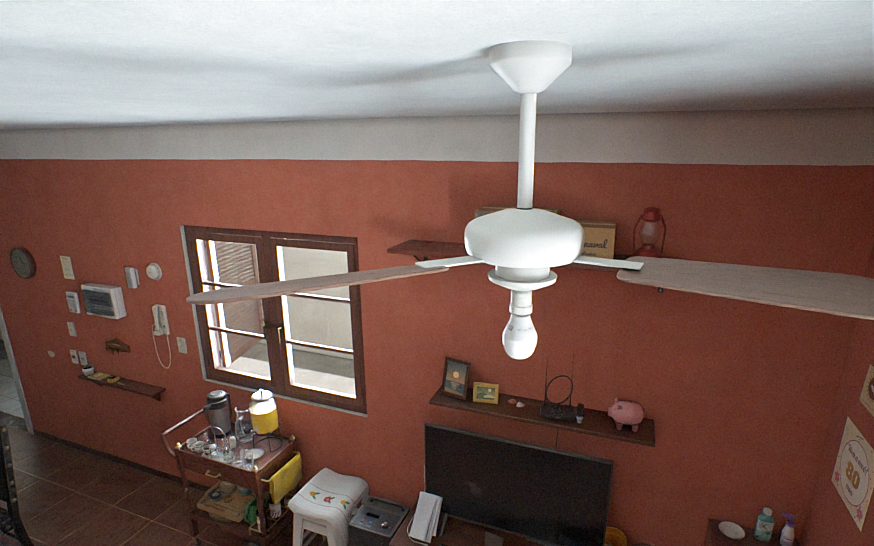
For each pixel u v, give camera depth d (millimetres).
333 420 3080
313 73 958
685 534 2412
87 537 3313
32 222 3711
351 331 2887
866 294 580
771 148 1880
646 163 2058
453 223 2448
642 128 2029
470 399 2526
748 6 498
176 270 3259
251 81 1065
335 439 3115
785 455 2146
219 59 795
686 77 1013
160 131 3001
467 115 2284
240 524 3106
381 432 2961
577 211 2213
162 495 3722
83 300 3721
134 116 2180
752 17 541
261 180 2814
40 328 4035
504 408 2437
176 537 3317
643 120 2020
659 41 667
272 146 2725
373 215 2602
